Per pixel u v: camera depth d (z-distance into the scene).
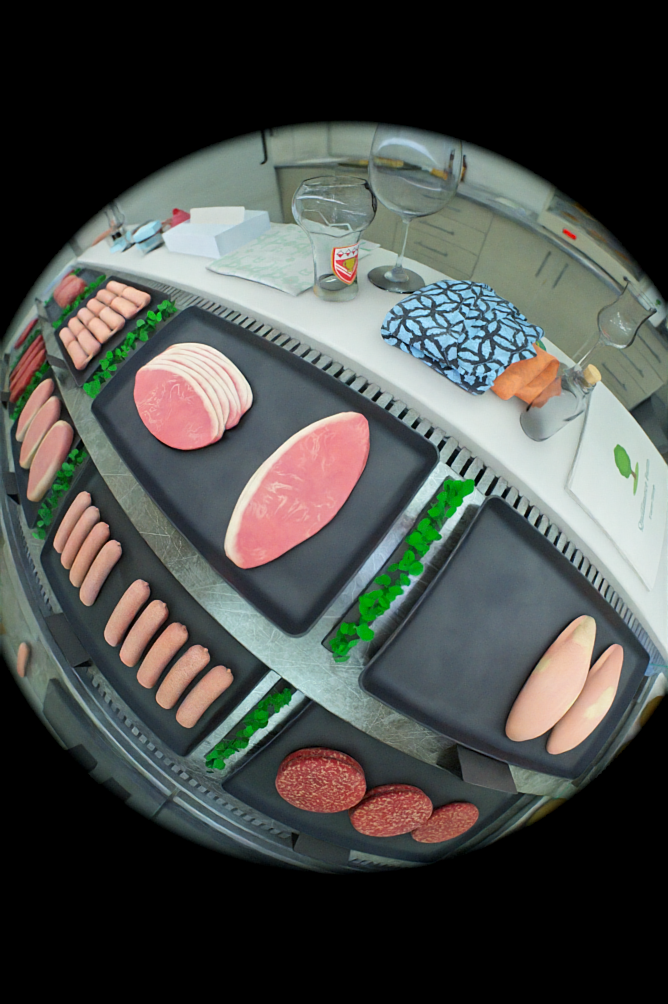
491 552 0.222
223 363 0.260
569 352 1.000
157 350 0.279
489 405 0.245
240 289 0.291
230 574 0.206
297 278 0.288
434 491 0.238
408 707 0.181
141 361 0.271
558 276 0.701
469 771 0.142
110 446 0.250
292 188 0.995
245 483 0.236
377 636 0.208
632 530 0.205
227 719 0.233
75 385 0.279
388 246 1.171
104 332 0.274
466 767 0.147
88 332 0.284
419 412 0.262
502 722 0.179
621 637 0.189
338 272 0.237
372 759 0.220
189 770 0.205
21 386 0.342
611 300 0.595
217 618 0.209
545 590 0.212
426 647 0.202
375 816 0.171
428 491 0.238
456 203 0.711
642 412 0.913
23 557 0.267
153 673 0.221
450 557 0.202
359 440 0.238
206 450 0.243
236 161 0.624
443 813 0.176
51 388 0.340
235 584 0.199
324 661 0.202
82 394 0.273
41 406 0.324
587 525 0.215
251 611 0.212
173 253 0.345
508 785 0.129
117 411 0.258
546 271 0.744
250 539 0.216
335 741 0.227
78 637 0.225
